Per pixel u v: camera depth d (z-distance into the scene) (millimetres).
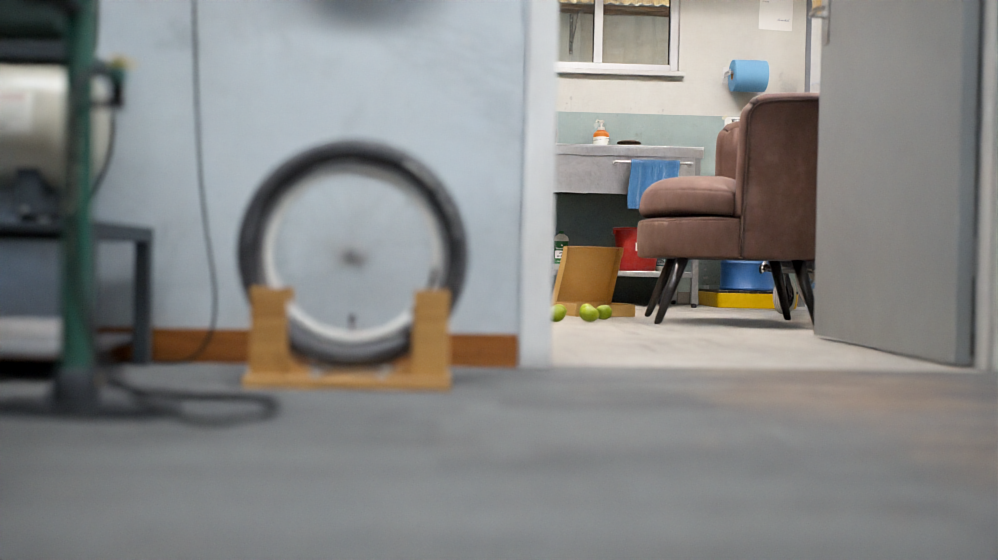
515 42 2099
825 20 3228
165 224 2066
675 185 3941
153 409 1229
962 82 2310
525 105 2102
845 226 3026
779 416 1471
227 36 2068
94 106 1337
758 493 955
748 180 3781
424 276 2095
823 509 896
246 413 1322
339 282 2086
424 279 2095
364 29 2082
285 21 2074
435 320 1710
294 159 1717
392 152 1726
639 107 6292
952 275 2332
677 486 979
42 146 1771
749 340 3098
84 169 1337
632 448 1182
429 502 891
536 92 2091
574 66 6293
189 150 2067
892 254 2675
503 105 2099
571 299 4641
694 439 1254
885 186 2731
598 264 4603
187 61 2064
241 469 1016
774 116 3756
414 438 1219
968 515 885
